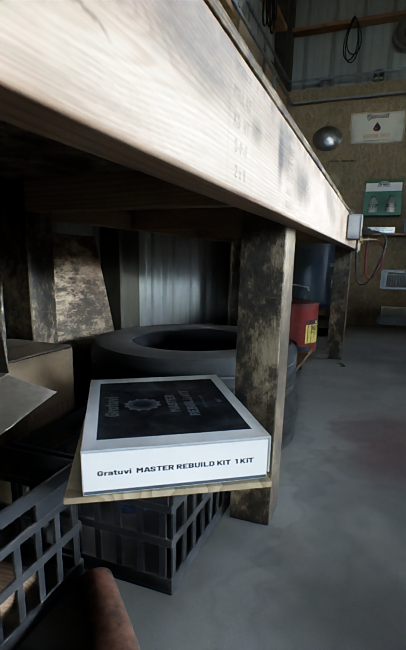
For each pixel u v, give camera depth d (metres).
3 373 0.684
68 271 1.487
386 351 2.803
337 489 1.093
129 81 0.219
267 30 3.408
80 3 0.181
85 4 0.183
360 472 1.183
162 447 0.613
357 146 3.571
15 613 0.685
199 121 0.302
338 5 3.541
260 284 0.830
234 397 0.829
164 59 0.249
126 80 0.217
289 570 0.802
